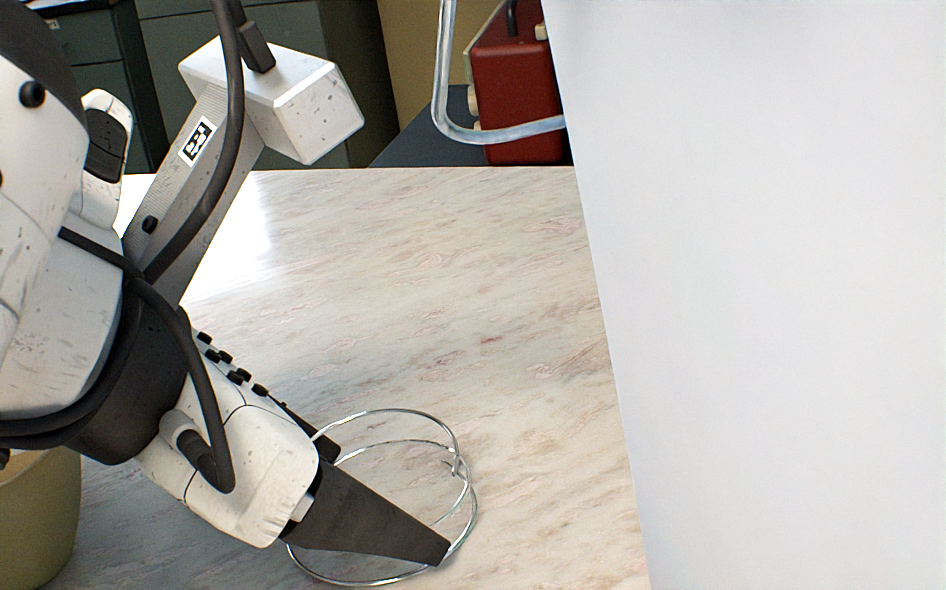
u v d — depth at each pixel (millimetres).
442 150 1343
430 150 1349
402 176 821
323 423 552
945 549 194
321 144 352
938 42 151
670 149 266
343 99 351
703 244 265
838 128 188
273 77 355
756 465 275
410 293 659
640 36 260
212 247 761
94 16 2505
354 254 717
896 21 160
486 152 1251
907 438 196
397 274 683
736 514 299
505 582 435
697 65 235
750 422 270
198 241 373
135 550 481
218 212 374
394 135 2719
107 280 338
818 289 215
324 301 666
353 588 443
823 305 214
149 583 460
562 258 671
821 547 249
